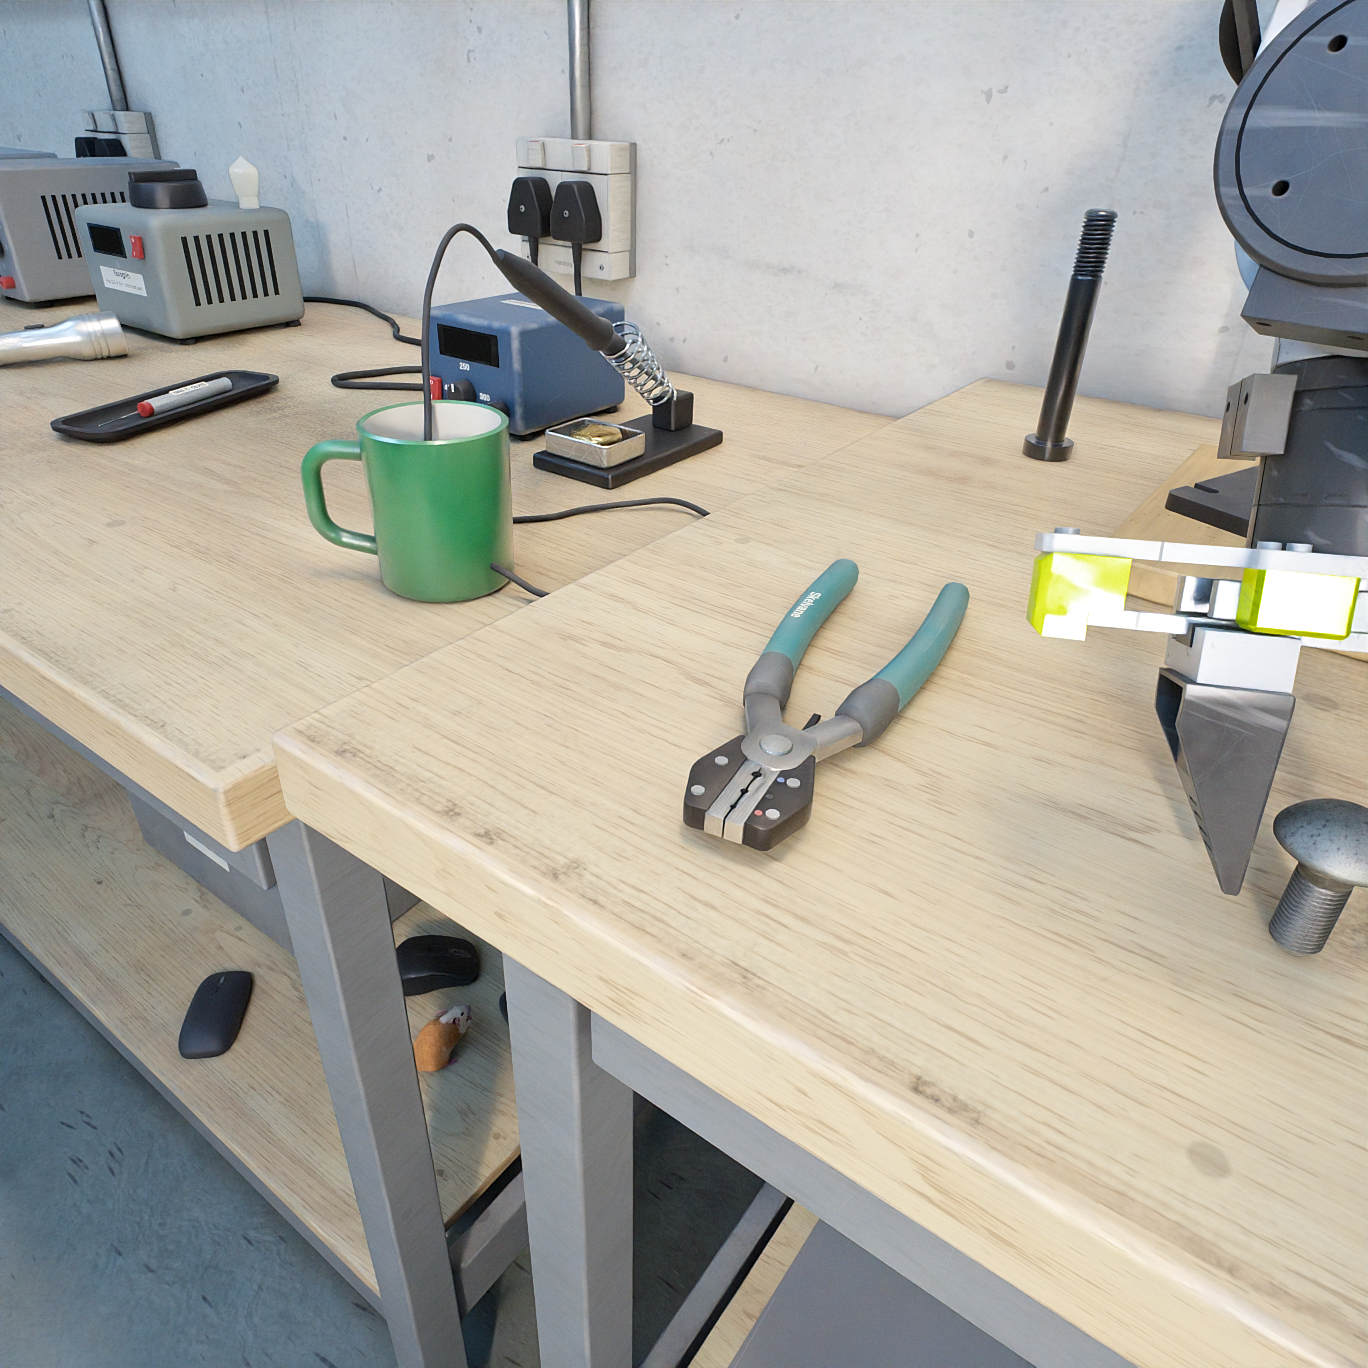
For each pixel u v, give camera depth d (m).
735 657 0.403
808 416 0.894
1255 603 0.244
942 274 0.826
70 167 1.184
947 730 0.360
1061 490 0.591
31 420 0.819
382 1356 0.973
